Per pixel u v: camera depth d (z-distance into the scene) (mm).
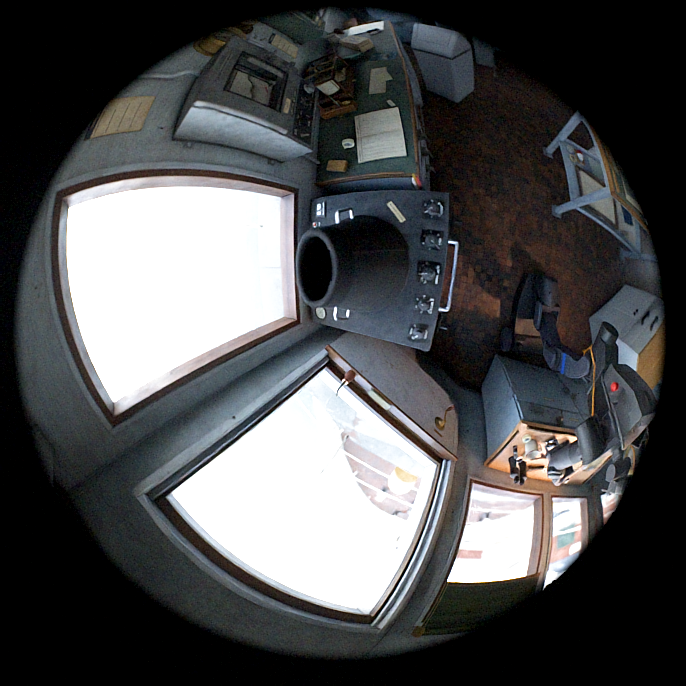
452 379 1501
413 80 361
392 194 537
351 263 468
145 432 306
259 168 458
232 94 123
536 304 805
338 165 606
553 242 678
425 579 230
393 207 557
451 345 1513
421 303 623
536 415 590
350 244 466
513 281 1029
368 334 809
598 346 222
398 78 249
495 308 1191
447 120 678
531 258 865
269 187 532
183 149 211
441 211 480
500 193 806
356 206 621
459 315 1389
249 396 627
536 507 353
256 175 457
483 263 1130
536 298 845
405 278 628
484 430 1031
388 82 285
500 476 664
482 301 1239
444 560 301
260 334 727
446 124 710
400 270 594
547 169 395
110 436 185
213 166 317
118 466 170
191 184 327
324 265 782
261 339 717
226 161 347
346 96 388
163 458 305
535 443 512
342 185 731
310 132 396
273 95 222
